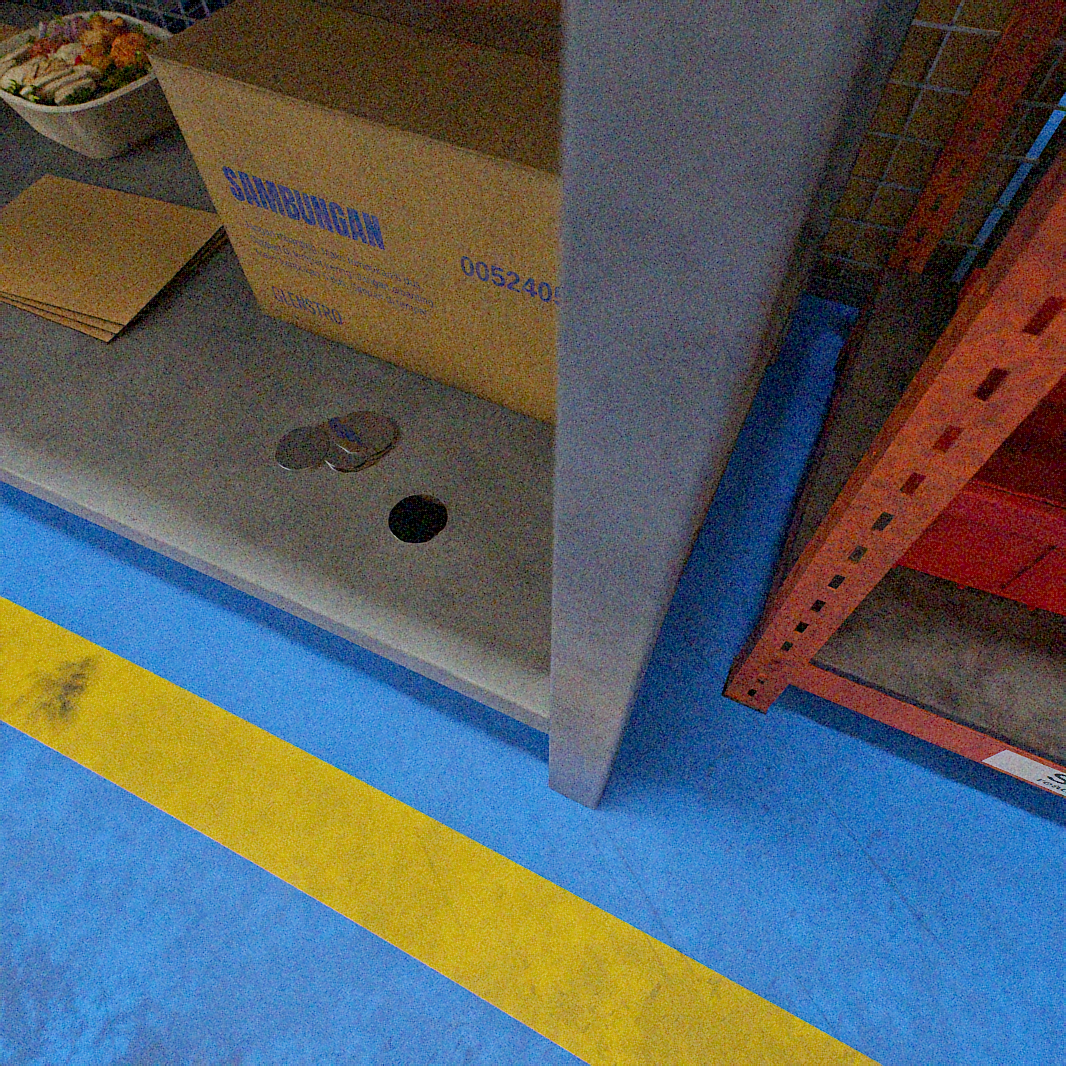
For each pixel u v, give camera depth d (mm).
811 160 126
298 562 561
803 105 118
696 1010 562
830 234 984
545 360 570
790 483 842
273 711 699
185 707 702
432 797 651
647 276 157
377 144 482
